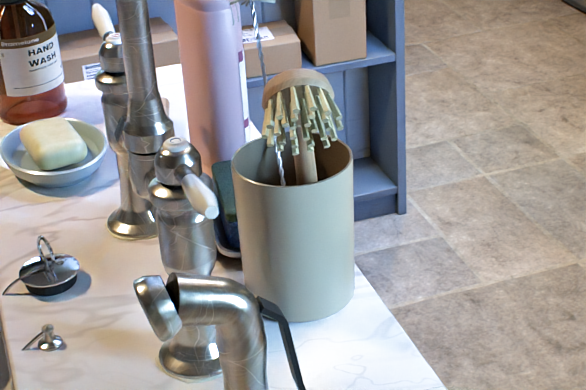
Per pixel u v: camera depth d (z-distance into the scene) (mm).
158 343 820
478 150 3044
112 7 2506
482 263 2566
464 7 3987
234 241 915
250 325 627
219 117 983
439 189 2872
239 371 639
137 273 903
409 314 2411
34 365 807
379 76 2702
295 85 681
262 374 648
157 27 2467
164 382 781
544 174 2907
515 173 2921
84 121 1105
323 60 2531
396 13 2526
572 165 2941
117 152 927
